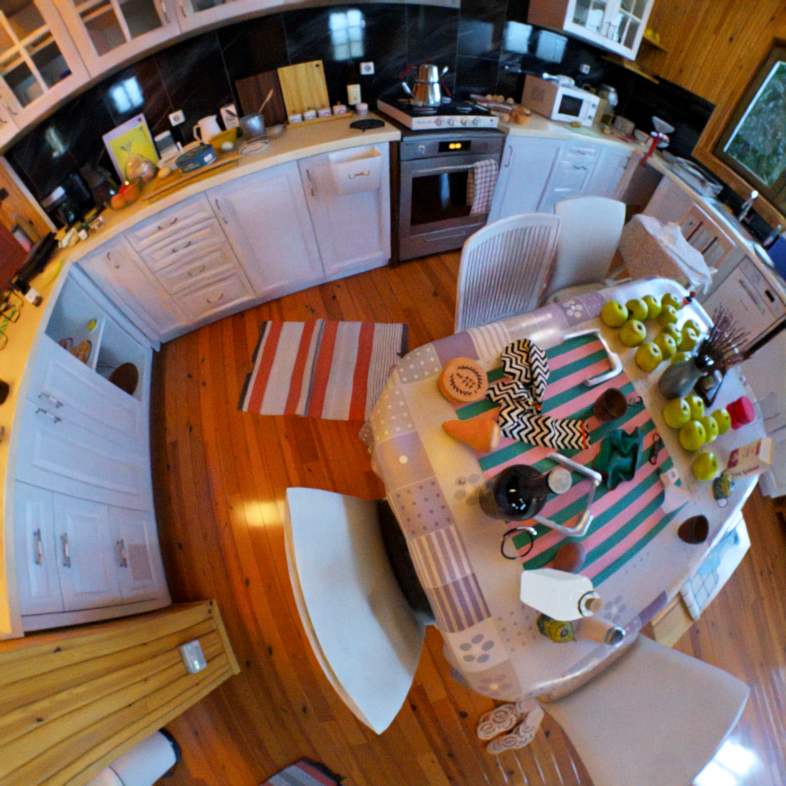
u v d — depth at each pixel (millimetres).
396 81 1232
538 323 729
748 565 784
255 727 729
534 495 379
